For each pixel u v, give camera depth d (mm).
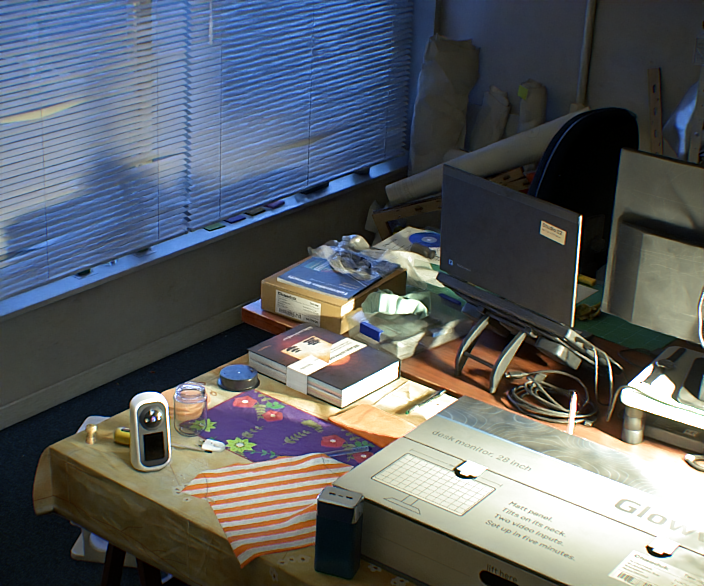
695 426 3122
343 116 5453
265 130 5109
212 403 3216
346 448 3052
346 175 5549
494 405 3241
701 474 2995
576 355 3314
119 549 3119
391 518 2596
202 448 3017
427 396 3284
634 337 3602
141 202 5010
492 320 3428
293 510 2816
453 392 3299
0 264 4319
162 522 2829
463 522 2556
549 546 2496
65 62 4294
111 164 4562
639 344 3565
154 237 4809
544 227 3138
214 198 4995
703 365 3181
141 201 4702
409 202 5906
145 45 4528
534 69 5642
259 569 2674
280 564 2644
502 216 3227
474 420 2908
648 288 3103
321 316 3560
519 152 5337
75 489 2992
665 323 3103
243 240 5275
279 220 5409
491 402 3254
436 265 3988
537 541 2509
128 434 3012
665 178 3029
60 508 3056
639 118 5405
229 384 3268
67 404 4747
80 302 4705
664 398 3055
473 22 5764
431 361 3436
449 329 3565
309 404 3230
